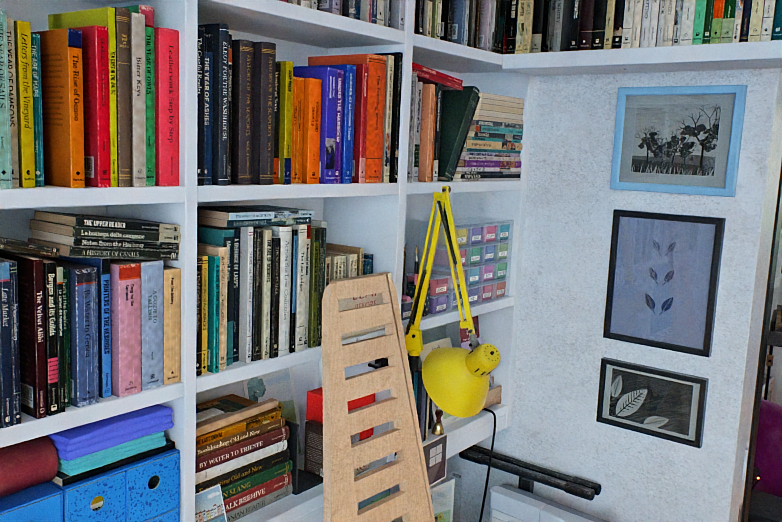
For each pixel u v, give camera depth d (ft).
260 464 4.821
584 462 6.777
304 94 4.684
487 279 6.640
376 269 5.583
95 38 3.491
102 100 3.547
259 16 4.371
